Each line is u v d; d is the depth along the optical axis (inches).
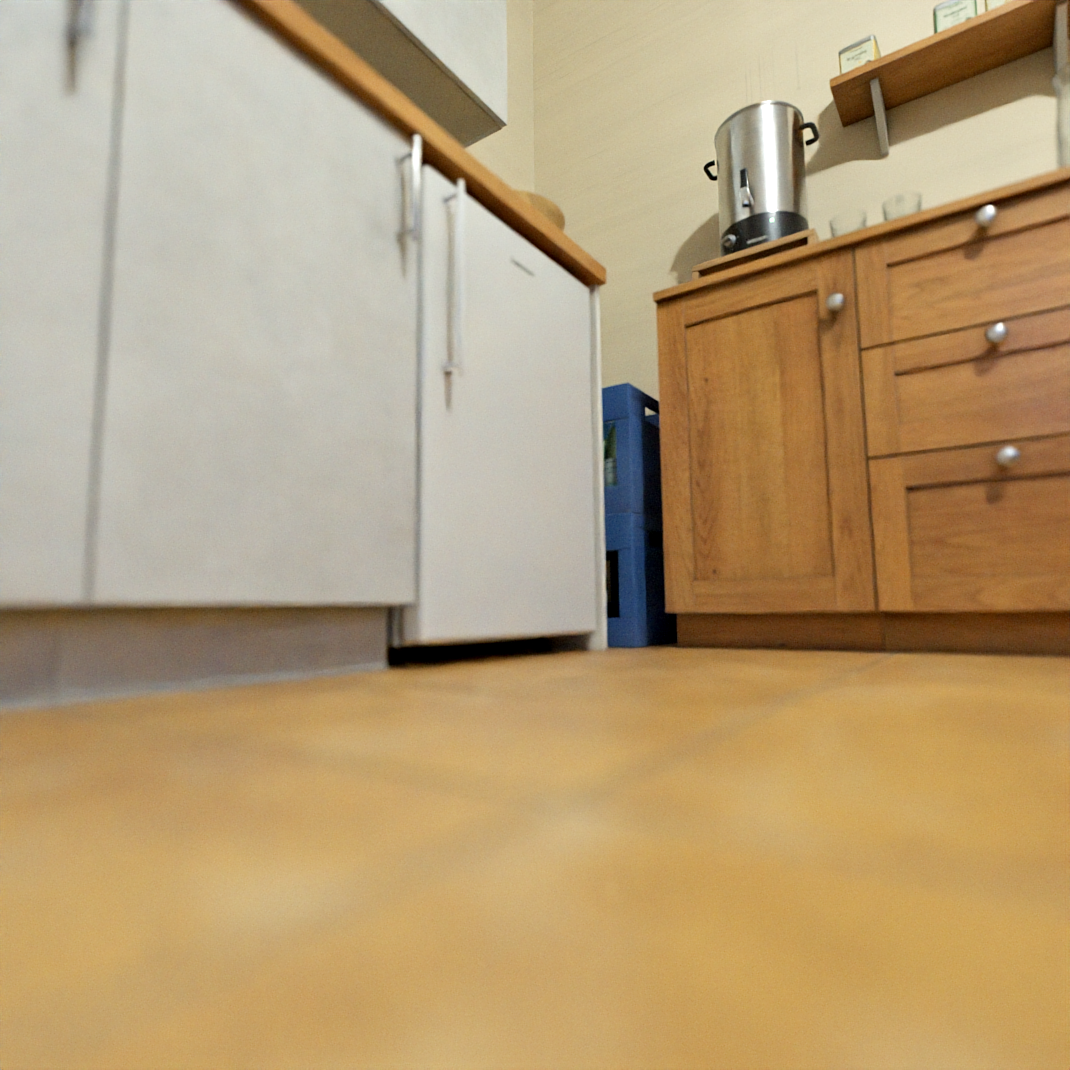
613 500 64.46
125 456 27.24
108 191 27.43
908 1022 5.71
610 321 89.38
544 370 54.03
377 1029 5.70
